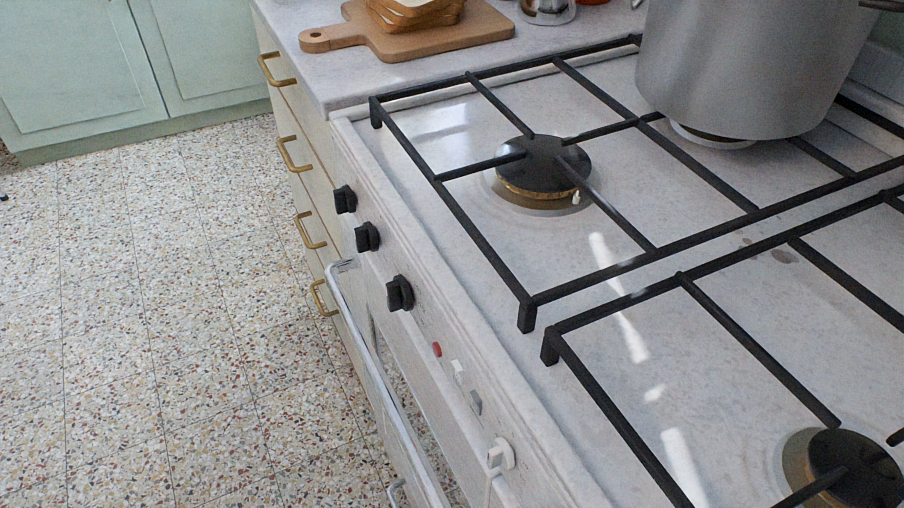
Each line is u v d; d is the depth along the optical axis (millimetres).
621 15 904
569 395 456
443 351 572
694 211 614
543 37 847
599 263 558
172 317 1597
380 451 1327
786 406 450
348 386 1447
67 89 1936
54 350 1517
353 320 704
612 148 694
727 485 406
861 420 442
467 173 595
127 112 2068
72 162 2096
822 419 401
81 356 1504
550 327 453
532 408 432
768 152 691
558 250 571
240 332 1562
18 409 1395
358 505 1240
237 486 1267
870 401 454
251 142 2193
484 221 600
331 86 743
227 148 2164
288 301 1641
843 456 394
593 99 774
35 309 1614
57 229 1845
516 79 799
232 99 2204
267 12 903
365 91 737
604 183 646
